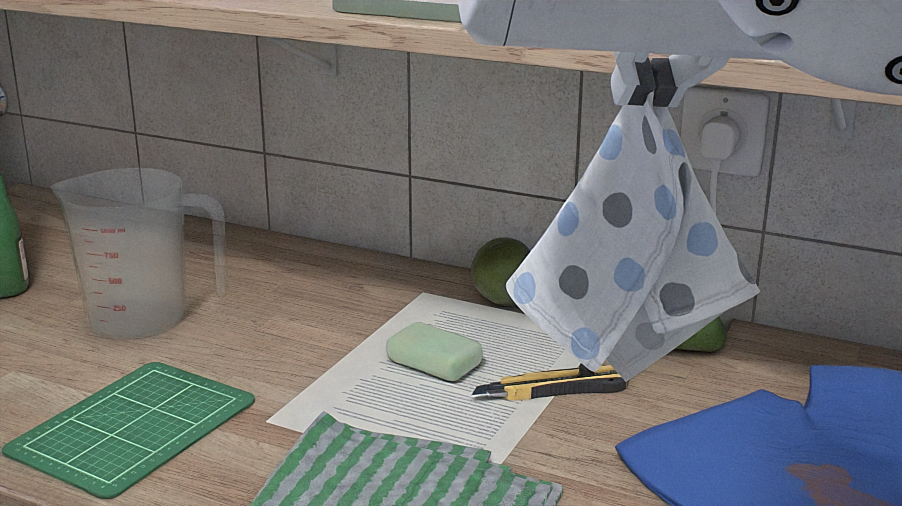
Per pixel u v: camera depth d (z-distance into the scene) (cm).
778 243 107.7
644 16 44.6
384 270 123.5
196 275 122.0
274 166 131.3
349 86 122.7
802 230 106.2
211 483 85.0
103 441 89.8
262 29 89.0
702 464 85.9
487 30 44.3
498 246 111.6
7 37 142.7
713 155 103.9
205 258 126.5
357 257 127.0
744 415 92.3
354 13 87.3
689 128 106.5
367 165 125.4
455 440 90.8
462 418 94.1
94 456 87.8
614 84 51.4
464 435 91.6
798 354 105.2
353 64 121.4
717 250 52.8
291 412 94.9
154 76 134.3
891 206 101.7
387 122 122.2
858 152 101.2
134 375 100.1
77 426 91.9
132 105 137.6
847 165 102.1
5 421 93.3
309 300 116.1
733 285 52.9
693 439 89.2
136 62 134.8
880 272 104.3
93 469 86.0
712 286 52.7
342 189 128.2
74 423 92.4
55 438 90.2
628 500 83.2
